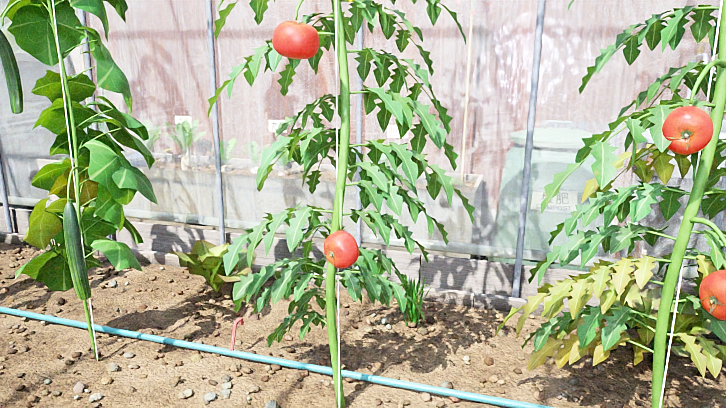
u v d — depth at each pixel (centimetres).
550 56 279.1
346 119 88.8
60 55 104.0
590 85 277.2
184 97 348.2
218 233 187.8
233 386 110.4
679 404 107.5
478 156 301.9
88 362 118.6
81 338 129.1
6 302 147.9
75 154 107.7
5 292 153.9
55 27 102.0
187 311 145.1
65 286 121.0
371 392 109.1
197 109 347.3
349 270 96.1
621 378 116.3
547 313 84.4
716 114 72.1
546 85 283.3
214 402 104.9
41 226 112.7
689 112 66.4
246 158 344.7
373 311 145.9
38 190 331.9
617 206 80.9
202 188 296.1
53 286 118.8
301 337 103.3
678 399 108.5
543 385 111.7
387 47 302.5
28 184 344.7
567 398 108.1
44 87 109.3
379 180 91.2
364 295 155.1
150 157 116.3
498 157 298.9
